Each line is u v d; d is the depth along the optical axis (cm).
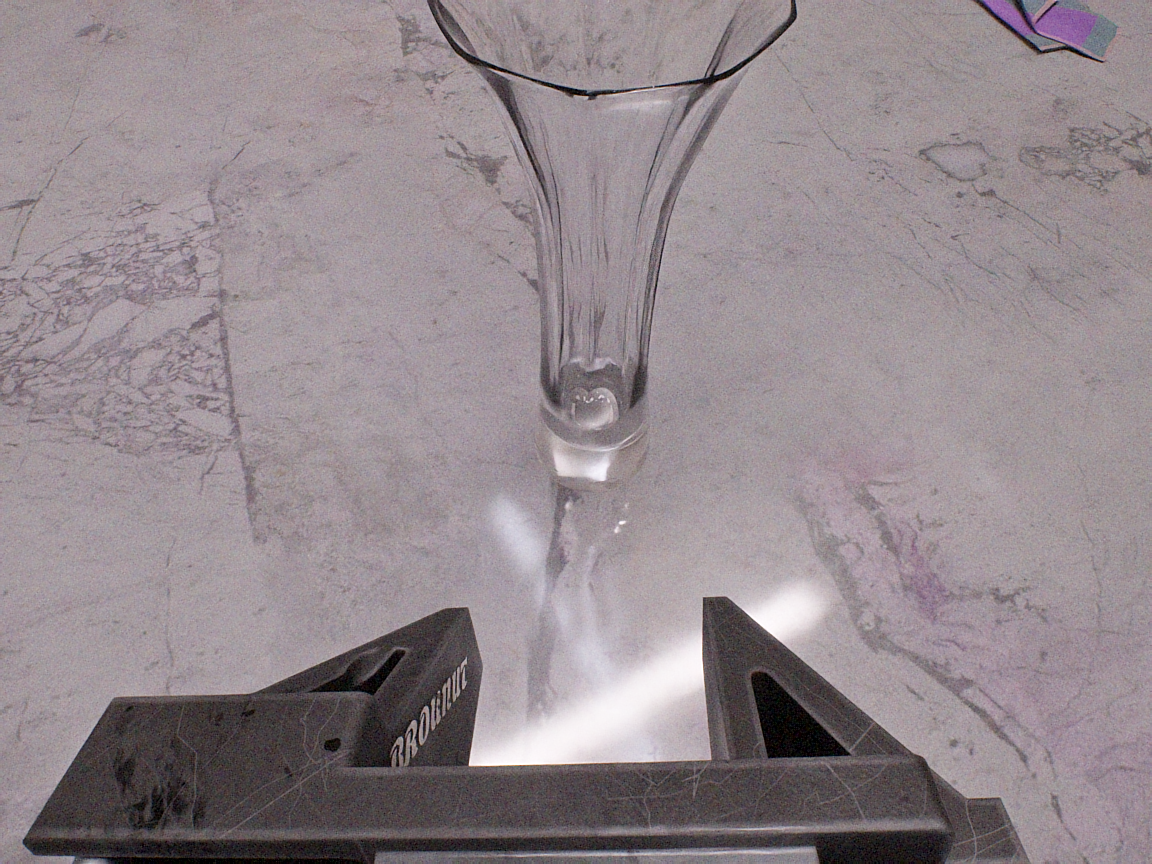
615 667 27.6
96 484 31.8
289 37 49.8
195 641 28.2
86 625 28.5
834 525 30.5
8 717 26.7
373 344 35.7
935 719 26.5
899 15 50.7
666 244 39.1
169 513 31.0
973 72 47.2
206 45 49.4
